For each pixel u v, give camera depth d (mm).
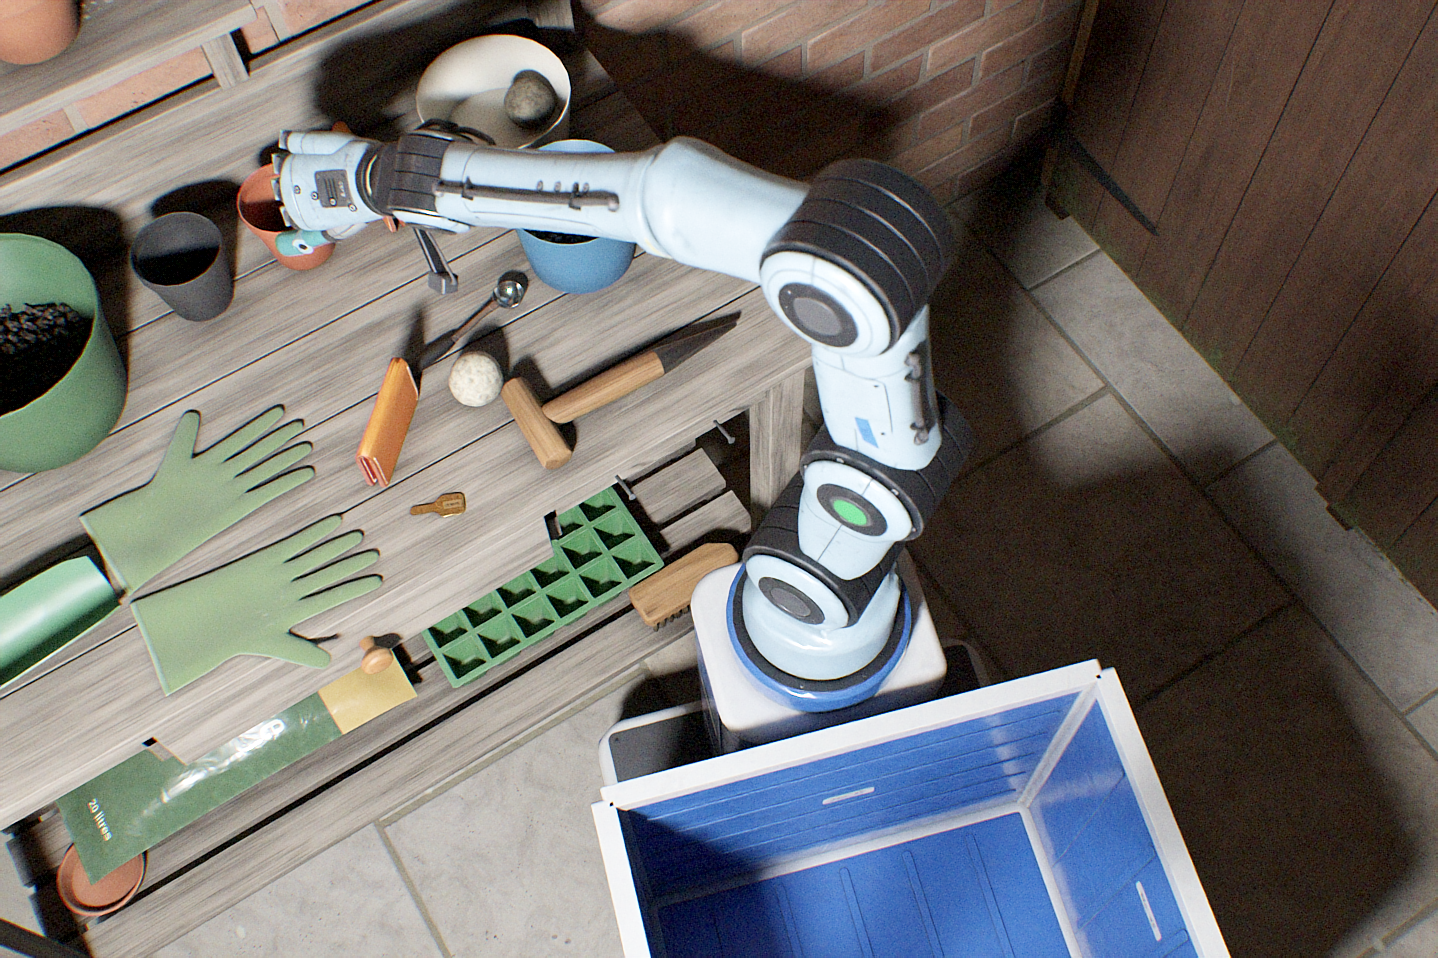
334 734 1960
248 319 1585
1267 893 2132
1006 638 2313
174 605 1432
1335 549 2371
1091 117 2377
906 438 1144
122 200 1577
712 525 2143
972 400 2504
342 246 1626
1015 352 2545
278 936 2130
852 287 970
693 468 2184
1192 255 2326
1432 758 2216
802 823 1791
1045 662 2295
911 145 2462
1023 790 1937
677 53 1944
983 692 1560
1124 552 2376
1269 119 2014
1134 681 2279
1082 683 1563
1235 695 2265
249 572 1445
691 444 2212
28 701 1397
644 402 1531
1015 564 2369
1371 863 2149
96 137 1508
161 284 1574
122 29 1278
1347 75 1851
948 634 2316
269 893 2157
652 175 1051
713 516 2149
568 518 2139
